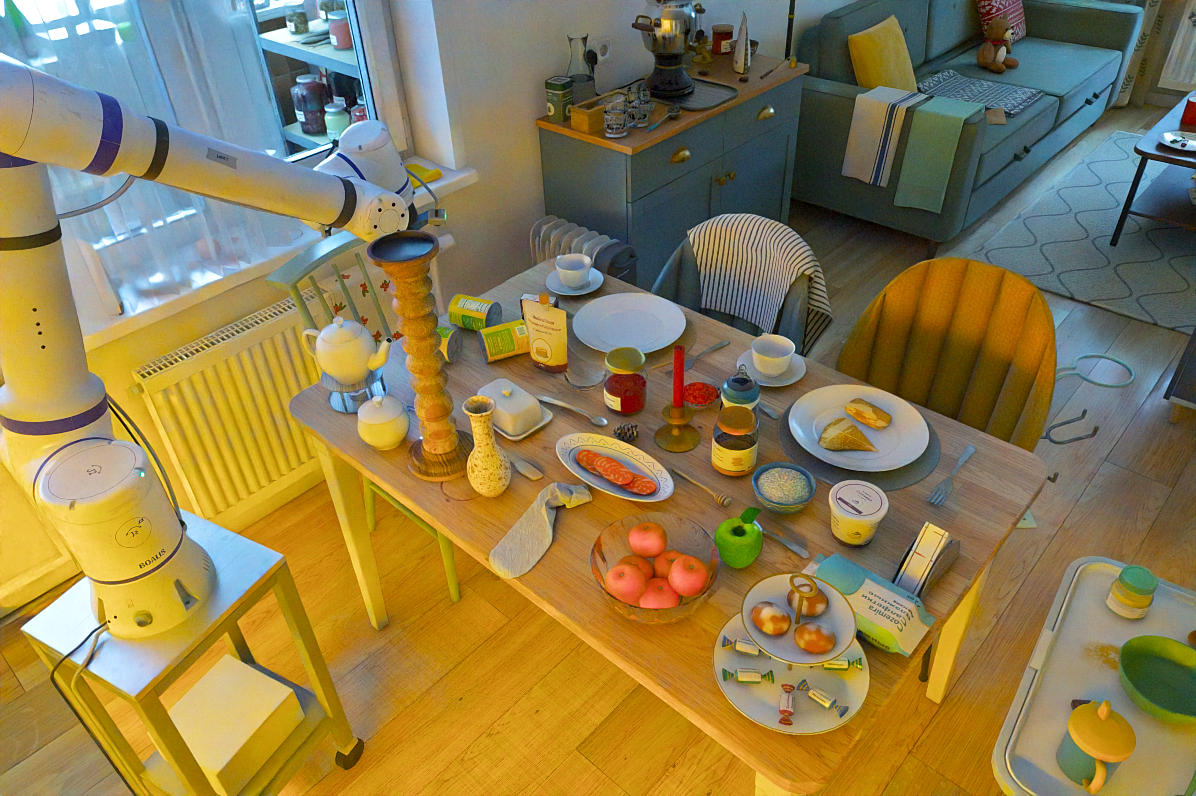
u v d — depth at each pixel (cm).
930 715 200.6
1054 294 343.2
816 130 371.0
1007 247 372.5
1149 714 115.8
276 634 227.2
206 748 166.7
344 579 241.2
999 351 200.6
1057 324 326.2
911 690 206.0
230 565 154.5
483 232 284.8
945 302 205.4
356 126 167.4
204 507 235.2
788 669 123.8
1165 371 300.3
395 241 142.4
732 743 117.5
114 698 213.7
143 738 204.6
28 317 130.6
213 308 224.2
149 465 135.9
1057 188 416.5
